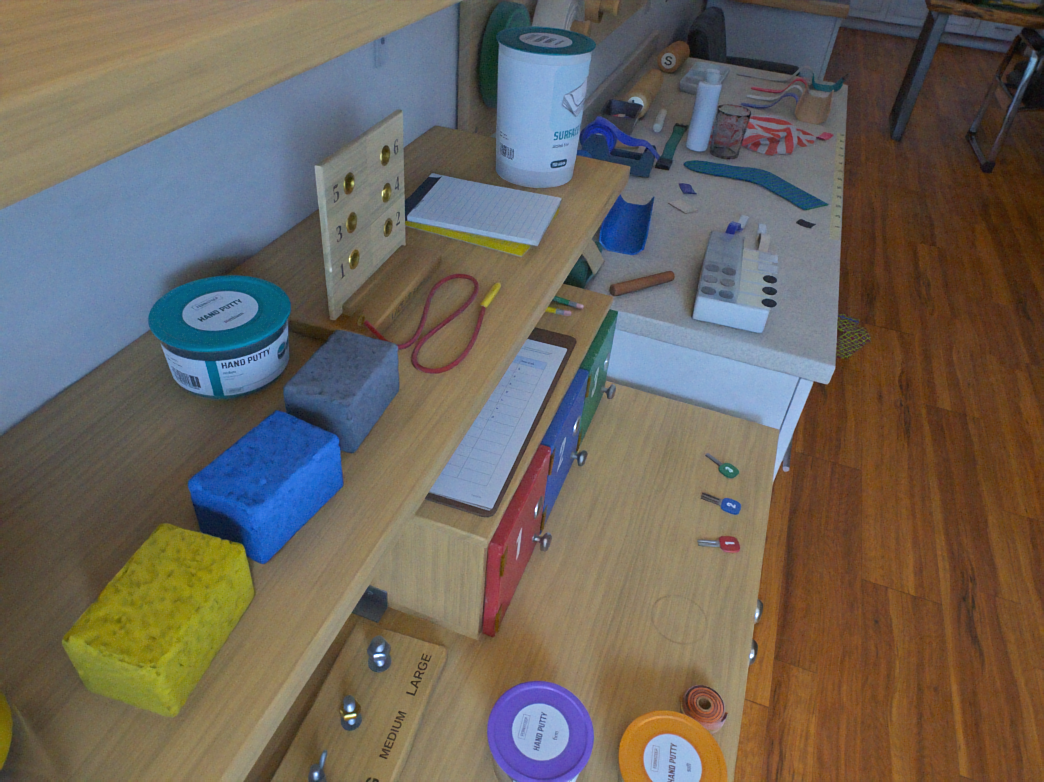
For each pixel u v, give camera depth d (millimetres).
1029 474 2260
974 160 4386
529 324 652
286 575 423
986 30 6504
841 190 1565
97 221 522
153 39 198
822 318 1160
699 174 1575
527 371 880
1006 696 1671
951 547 2006
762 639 1739
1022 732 1607
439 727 714
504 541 704
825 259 1316
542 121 809
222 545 383
